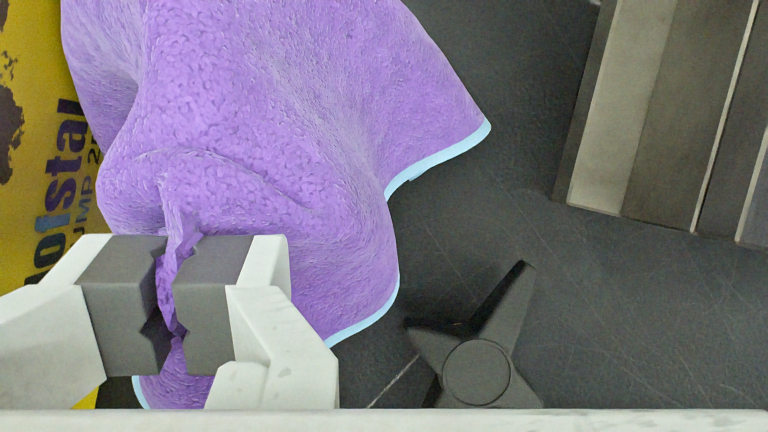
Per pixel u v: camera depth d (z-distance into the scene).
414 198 0.274
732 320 0.285
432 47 0.187
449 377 0.235
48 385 0.080
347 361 0.280
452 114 0.201
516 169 0.275
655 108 0.245
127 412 0.051
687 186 0.209
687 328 0.285
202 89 0.100
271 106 0.111
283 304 0.077
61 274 0.083
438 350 0.235
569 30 0.270
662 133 0.235
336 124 0.136
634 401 0.287
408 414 0.050
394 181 0.202
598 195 0.255
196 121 0.099
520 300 0.238
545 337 0.282
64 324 0.080
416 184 0.273
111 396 0.277
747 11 0.197
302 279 0.127
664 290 0.282
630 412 0.051
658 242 0.280
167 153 0.096
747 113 0.185
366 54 0.161
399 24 0.168
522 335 0.282
